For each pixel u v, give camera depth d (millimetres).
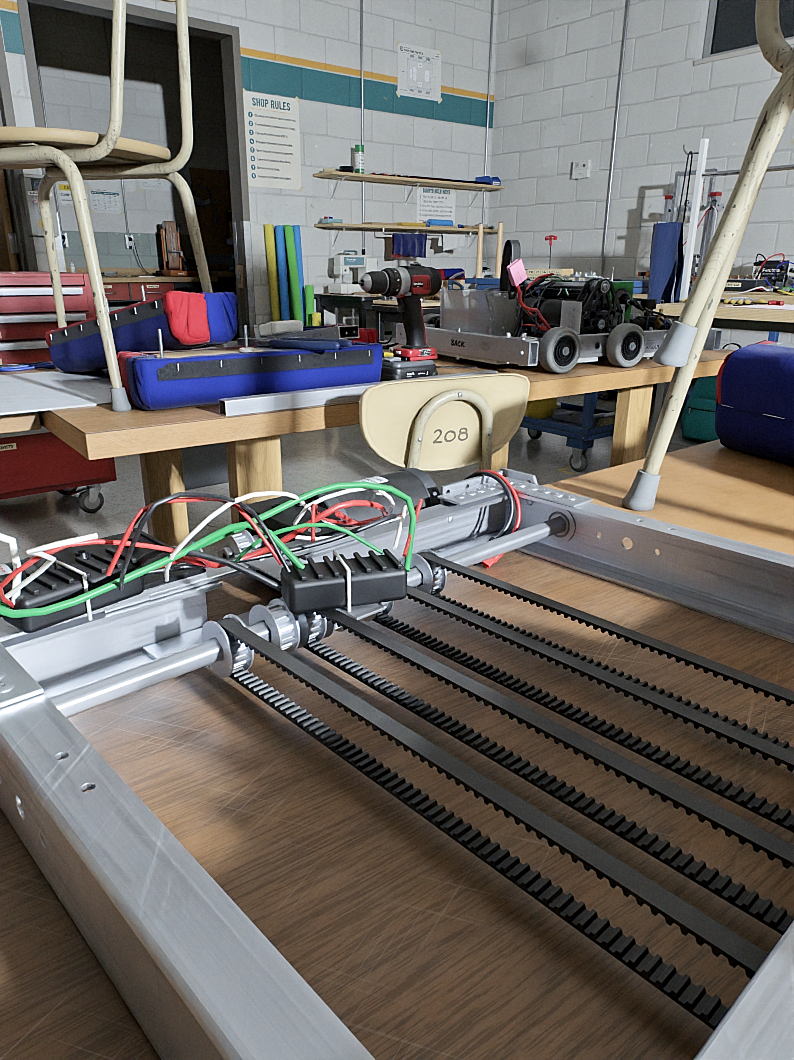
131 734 397
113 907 235
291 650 457
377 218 5868
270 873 308
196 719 410
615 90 5418
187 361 1255
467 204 6384
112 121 1180
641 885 250
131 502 3229
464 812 342
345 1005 254
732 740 329
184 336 1292
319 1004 199
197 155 7387
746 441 962
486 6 5983
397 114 5740
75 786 280
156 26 4673
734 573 539
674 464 933
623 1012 253
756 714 418
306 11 5100
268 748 386
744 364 942
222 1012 197
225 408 1225
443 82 5919
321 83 5297
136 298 6741
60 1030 246
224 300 1338
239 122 5005
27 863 313
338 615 438
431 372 1605
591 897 298
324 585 407
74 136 1188
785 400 889
